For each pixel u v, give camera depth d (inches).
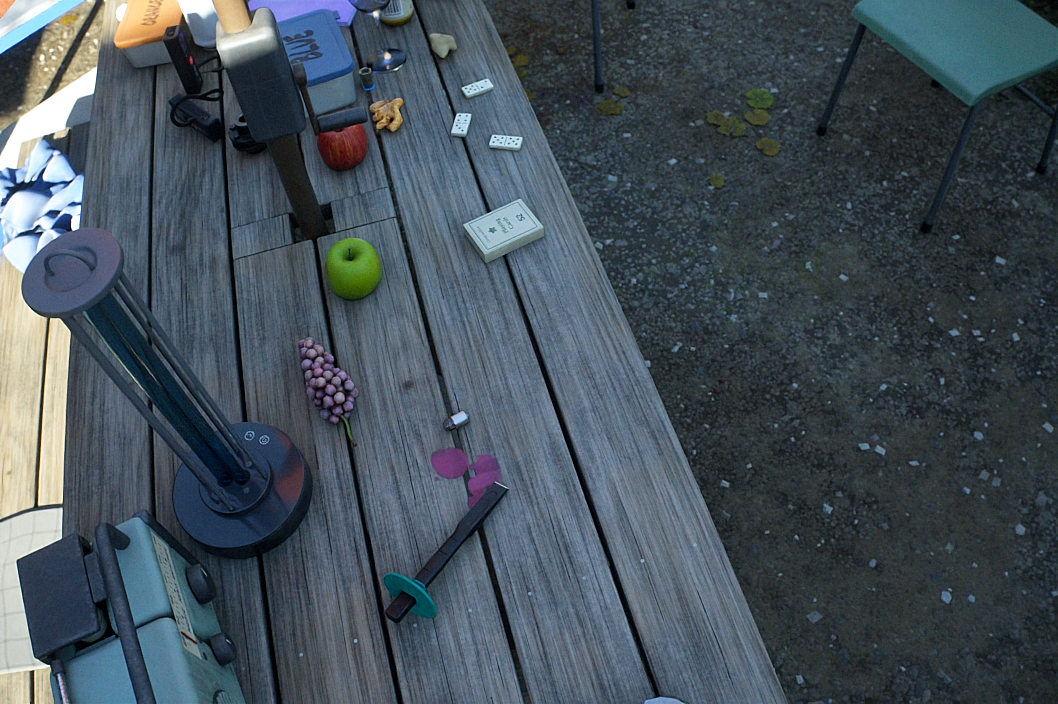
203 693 27.81
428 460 38.73
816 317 77.18
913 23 73.83
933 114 91.83
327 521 37.38
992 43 72.02
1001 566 62.21
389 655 34.43
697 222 84.92
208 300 45.36
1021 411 69.69
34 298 24.11
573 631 33.72
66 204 66.14
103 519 38.23
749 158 89.64
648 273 81.71
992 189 84.65
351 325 43.52
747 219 84.67
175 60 53.77
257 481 36.74
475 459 38.56
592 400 39.81
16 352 60.91
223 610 35.32
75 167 72.69
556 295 43.52
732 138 91.62
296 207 46.03
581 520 36.45
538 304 43.28
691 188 87.72
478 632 34.02
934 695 57.36
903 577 62.66
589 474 37.66
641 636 33.39
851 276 79.55
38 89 110.00
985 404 70.44
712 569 34.68
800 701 58.28
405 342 42.62
